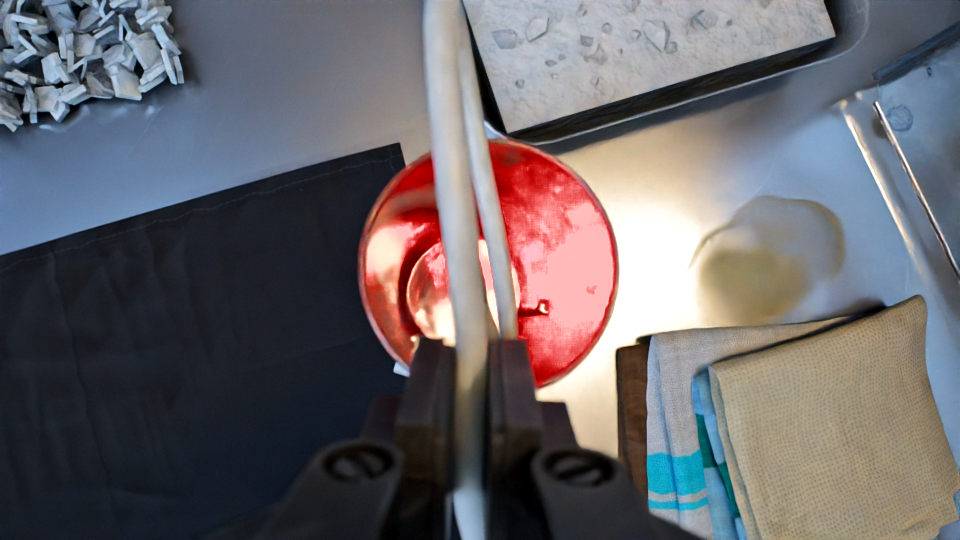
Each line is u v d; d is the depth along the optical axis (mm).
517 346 122
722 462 262
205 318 272
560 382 278
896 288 289
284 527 71
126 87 269
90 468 264
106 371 268
